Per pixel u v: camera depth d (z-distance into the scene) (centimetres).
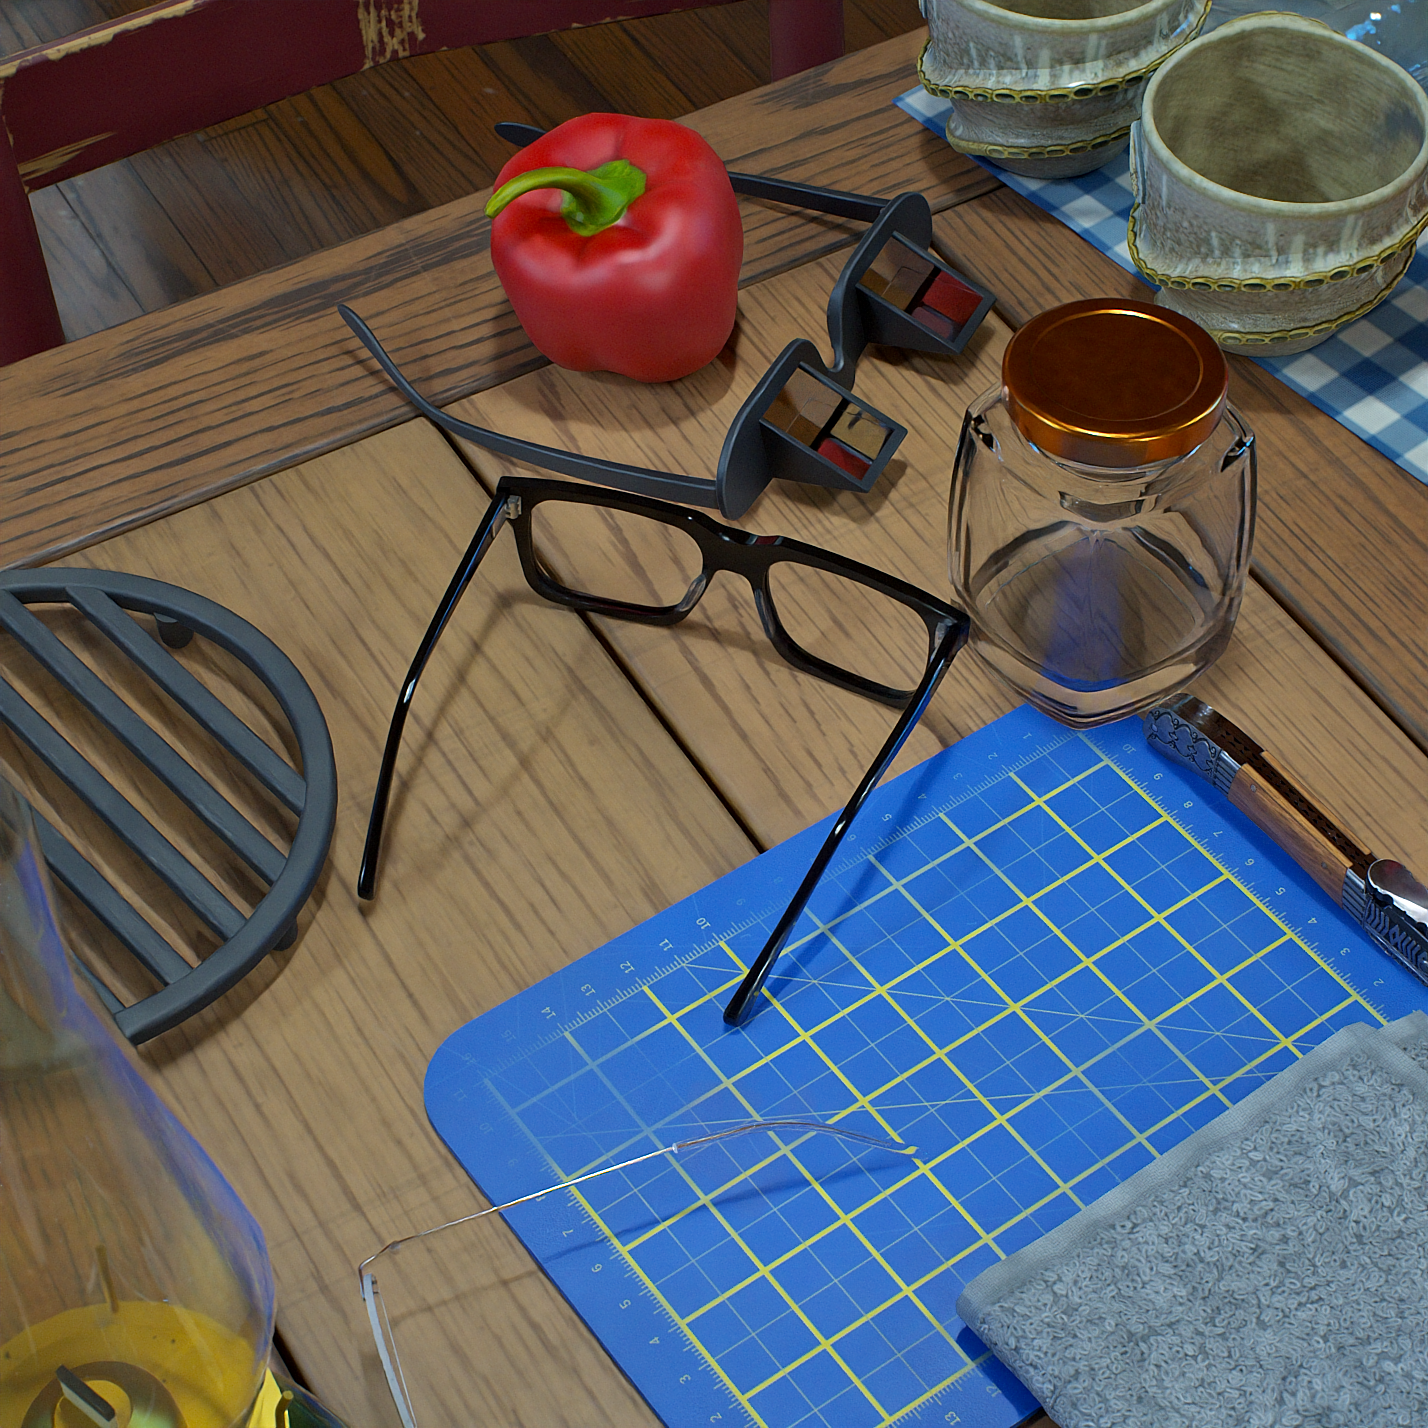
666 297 91.3
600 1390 73.0
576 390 96.3
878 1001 80.2
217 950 79.6
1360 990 80.3
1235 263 91.9
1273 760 82.5
